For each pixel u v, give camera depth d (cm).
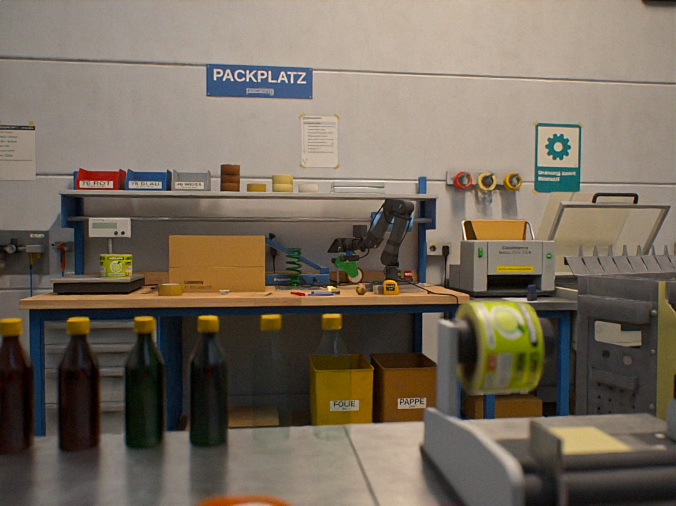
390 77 341.4
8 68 314.8
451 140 347.1
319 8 335.0
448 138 346.8
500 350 71.6
